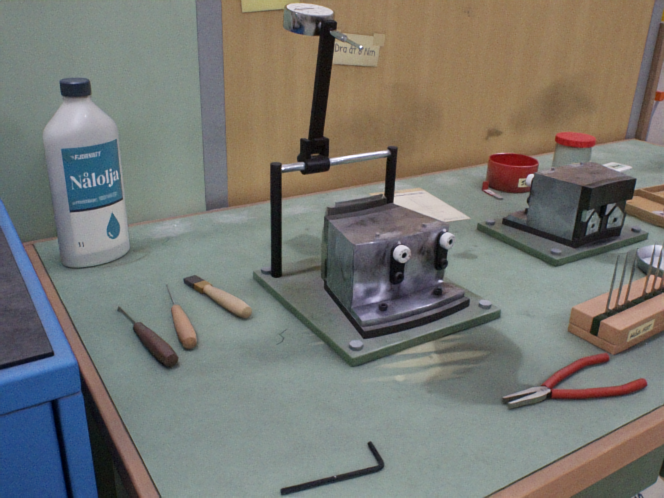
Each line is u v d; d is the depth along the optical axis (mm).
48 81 871
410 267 731
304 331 720
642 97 1586
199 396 608
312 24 713
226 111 1022
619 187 928
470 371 659
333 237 738
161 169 999
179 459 531
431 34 1181
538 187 947
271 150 1090
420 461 537
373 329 686
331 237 745
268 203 1095
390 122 1203
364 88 1145
